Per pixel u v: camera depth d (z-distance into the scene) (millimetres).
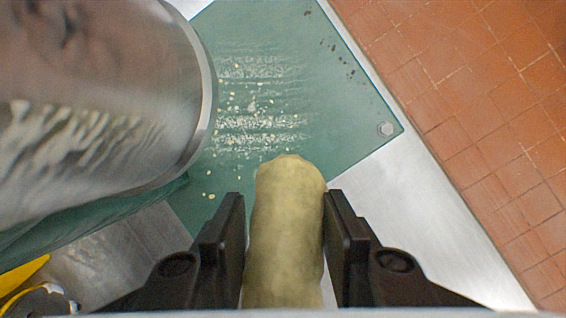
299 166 108
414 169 289
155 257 323
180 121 83
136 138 64
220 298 74
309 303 90
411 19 1111
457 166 1146
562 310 1162
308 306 89
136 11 60
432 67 1120
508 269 291
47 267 336
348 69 272
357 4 1123
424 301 52
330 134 279
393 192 293
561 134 1103
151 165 82
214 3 277
